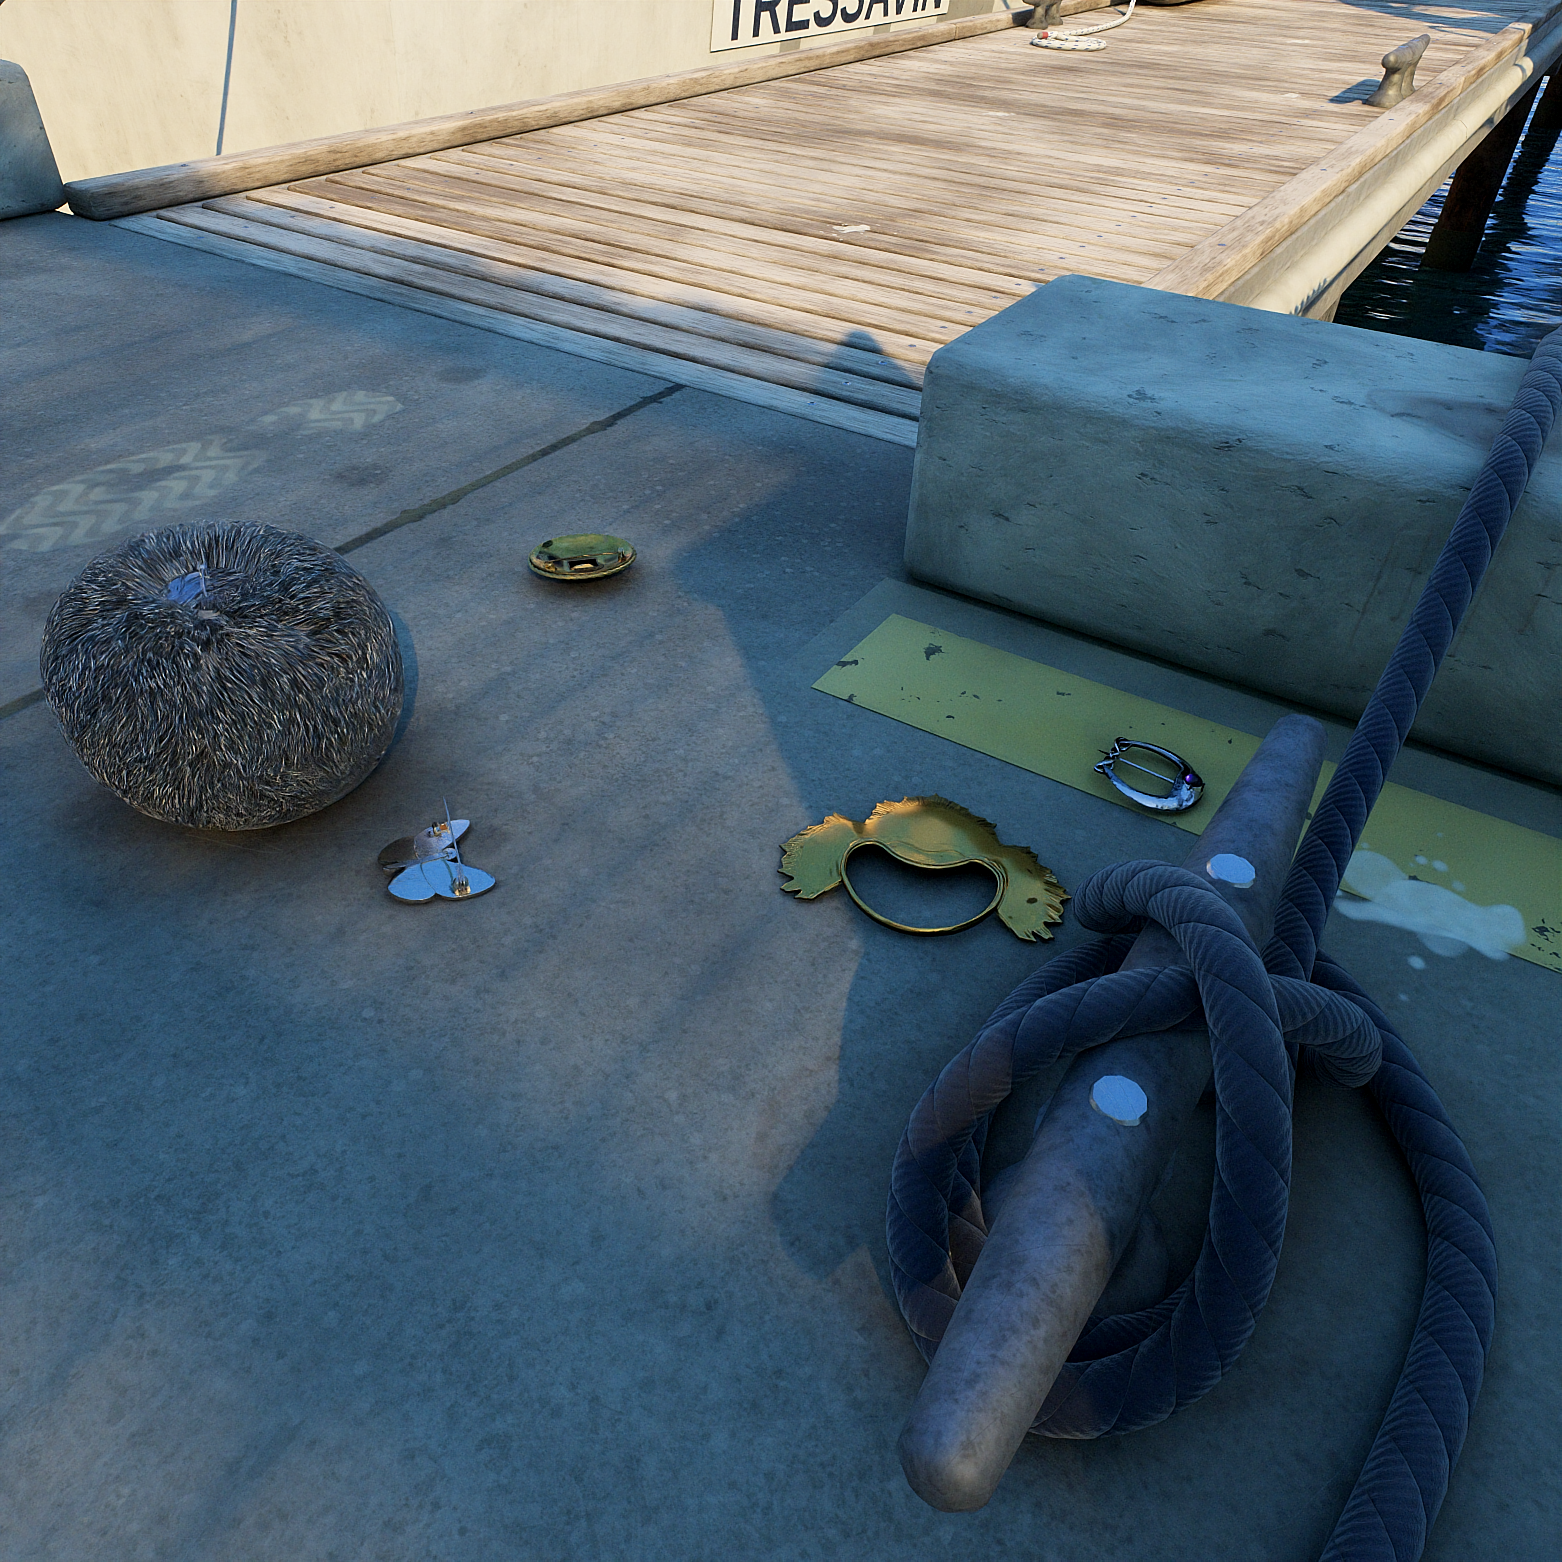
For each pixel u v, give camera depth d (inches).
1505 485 16.59
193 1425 11.02
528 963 15.61
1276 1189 10.23
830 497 27.07
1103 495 20.64
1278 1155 10.24
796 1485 10.77
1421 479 17.87
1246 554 19.81
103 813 17.68
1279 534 19.34
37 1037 14.42
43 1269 12.15
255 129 102.29
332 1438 10.96
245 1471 10.73
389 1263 12.30
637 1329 11.84
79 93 112.55
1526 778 19.51
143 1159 13.16
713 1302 12.08
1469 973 16.03
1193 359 21.13
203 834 17.39
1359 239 55.02
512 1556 10.26
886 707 20.48
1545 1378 11.78
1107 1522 10.62
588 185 50.18
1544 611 17.81
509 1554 10.27
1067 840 17.91
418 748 19.18
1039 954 16.03
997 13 97.20
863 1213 12.91
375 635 16.91
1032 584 22.34
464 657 21.33
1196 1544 10.51
